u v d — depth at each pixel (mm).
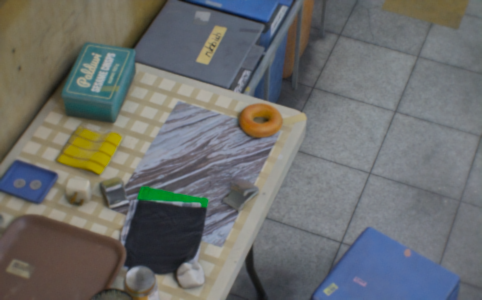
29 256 1985
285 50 3153
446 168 3111
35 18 2129
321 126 3225
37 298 1918
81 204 2060
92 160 2138
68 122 2239
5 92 2102
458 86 3359
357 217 2974
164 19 2742
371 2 3651
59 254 1989
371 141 3183
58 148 2185
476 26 3569
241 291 2791
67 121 2241
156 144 2195
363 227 2949
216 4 2789
